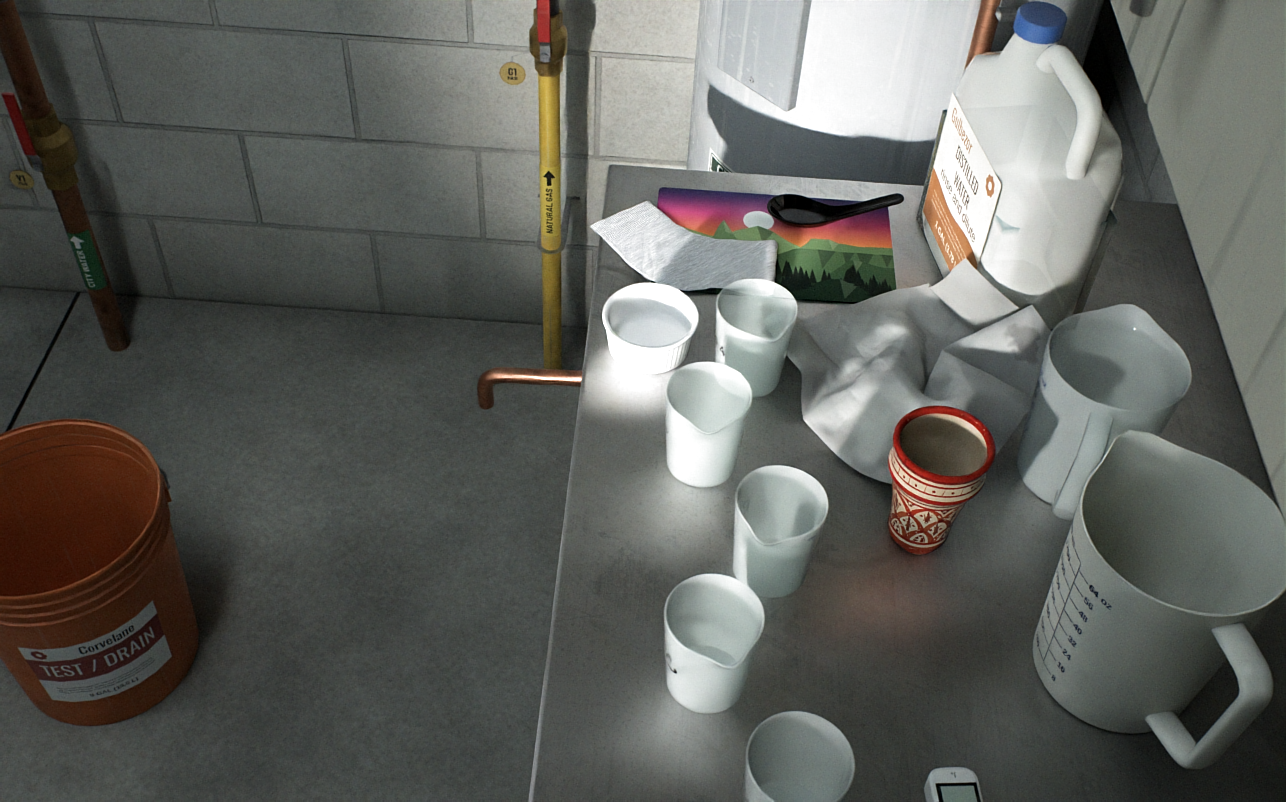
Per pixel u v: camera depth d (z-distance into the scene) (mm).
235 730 1971
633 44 2113
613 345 1247
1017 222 1198
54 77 2221
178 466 2302
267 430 2366
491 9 2081
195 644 2048
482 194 2352
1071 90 1144
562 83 2174
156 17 2125
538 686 2043
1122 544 1050
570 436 2388
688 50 2116
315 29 2125
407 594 2146
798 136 1592
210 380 2441
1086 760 1002
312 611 2116
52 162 2143
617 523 1133
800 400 1239
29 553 2003
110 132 2297
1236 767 1003
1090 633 954
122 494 1985
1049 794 982
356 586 2152
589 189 2330
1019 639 1072
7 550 1962
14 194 2412
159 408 2390
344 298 2556
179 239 2469
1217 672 1059
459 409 2420
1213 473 977
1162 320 1334
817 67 1516
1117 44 1771
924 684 1040
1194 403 1258
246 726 1976
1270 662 1067
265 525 2226
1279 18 605
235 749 1951
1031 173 1166
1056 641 1002
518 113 2222
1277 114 600
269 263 2501
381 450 2347
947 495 1045
